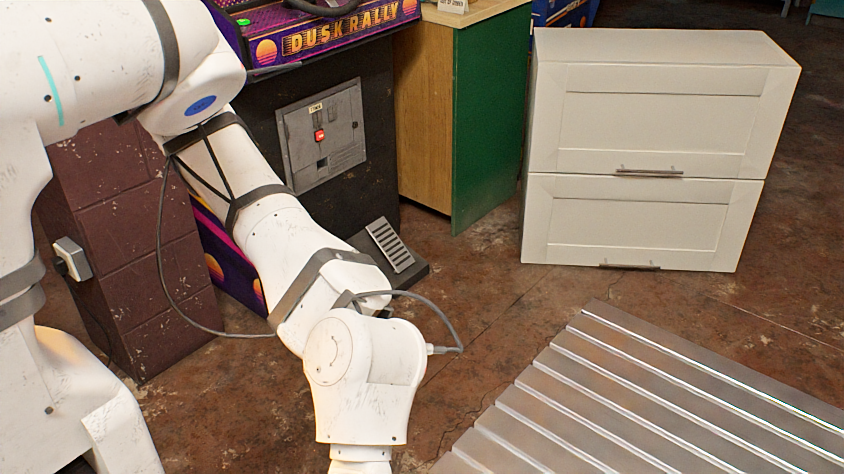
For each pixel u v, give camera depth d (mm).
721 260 2282
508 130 2542
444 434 1752
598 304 1096
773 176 2876
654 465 849
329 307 599
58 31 393
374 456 550
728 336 2047
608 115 2022
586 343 1020
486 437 875
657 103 1984
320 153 2025
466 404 1837
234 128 728
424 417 1801
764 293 2217
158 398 1872
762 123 1982
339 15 1635
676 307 2164
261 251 651
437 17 2087
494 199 2659
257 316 2158
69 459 541
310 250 614
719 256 2274
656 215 2211
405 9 1897
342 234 2269
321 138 1990
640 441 866
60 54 390
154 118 495
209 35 489
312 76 1900
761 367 1936
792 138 3180
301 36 1638
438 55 2159
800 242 2460
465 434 879
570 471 829
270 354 2012
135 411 560
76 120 418
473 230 2559
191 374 1947
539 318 2129
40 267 443
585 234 2282
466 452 855
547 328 2090
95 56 409
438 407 1829
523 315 2143
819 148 3089
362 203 2293
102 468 574
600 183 2154
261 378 1930
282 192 686
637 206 2198
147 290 1810
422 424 1781
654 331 1040
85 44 403
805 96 3603
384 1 1819
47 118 398
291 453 1709
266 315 2120
